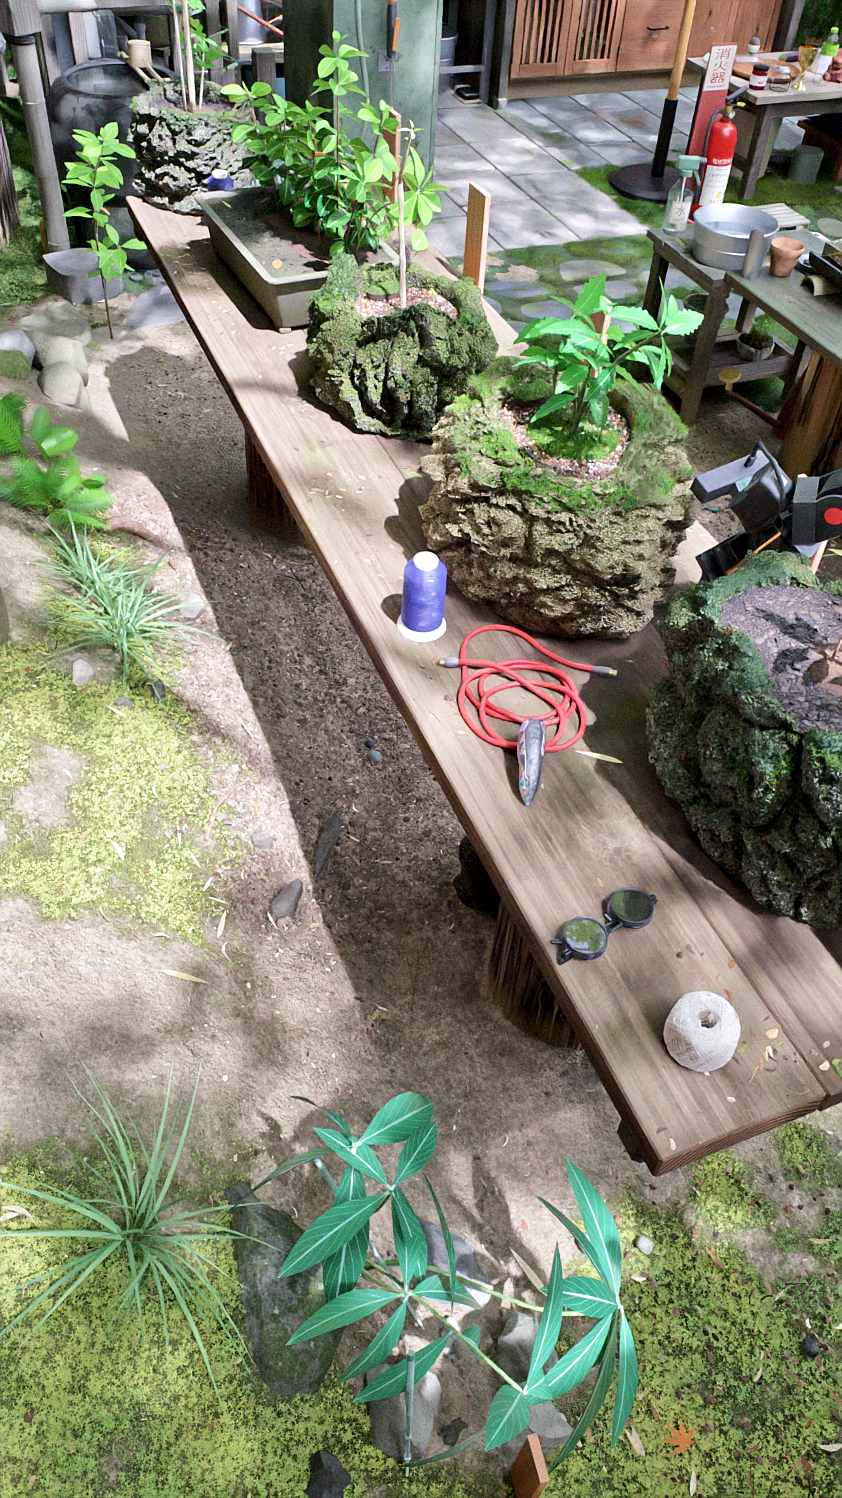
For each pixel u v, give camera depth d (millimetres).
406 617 1565
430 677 1525
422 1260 1215
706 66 4657
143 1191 1356
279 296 2134
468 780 1394
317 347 1926
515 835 1336
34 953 1593
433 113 3898
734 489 1478
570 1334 1582
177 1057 1598
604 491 1472
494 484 1493
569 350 1410
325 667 2555
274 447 1915
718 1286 1638
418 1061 1866
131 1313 1286
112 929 1711
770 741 1142
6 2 3257
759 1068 1135
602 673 1537
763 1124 1107
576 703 1488
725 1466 1481
